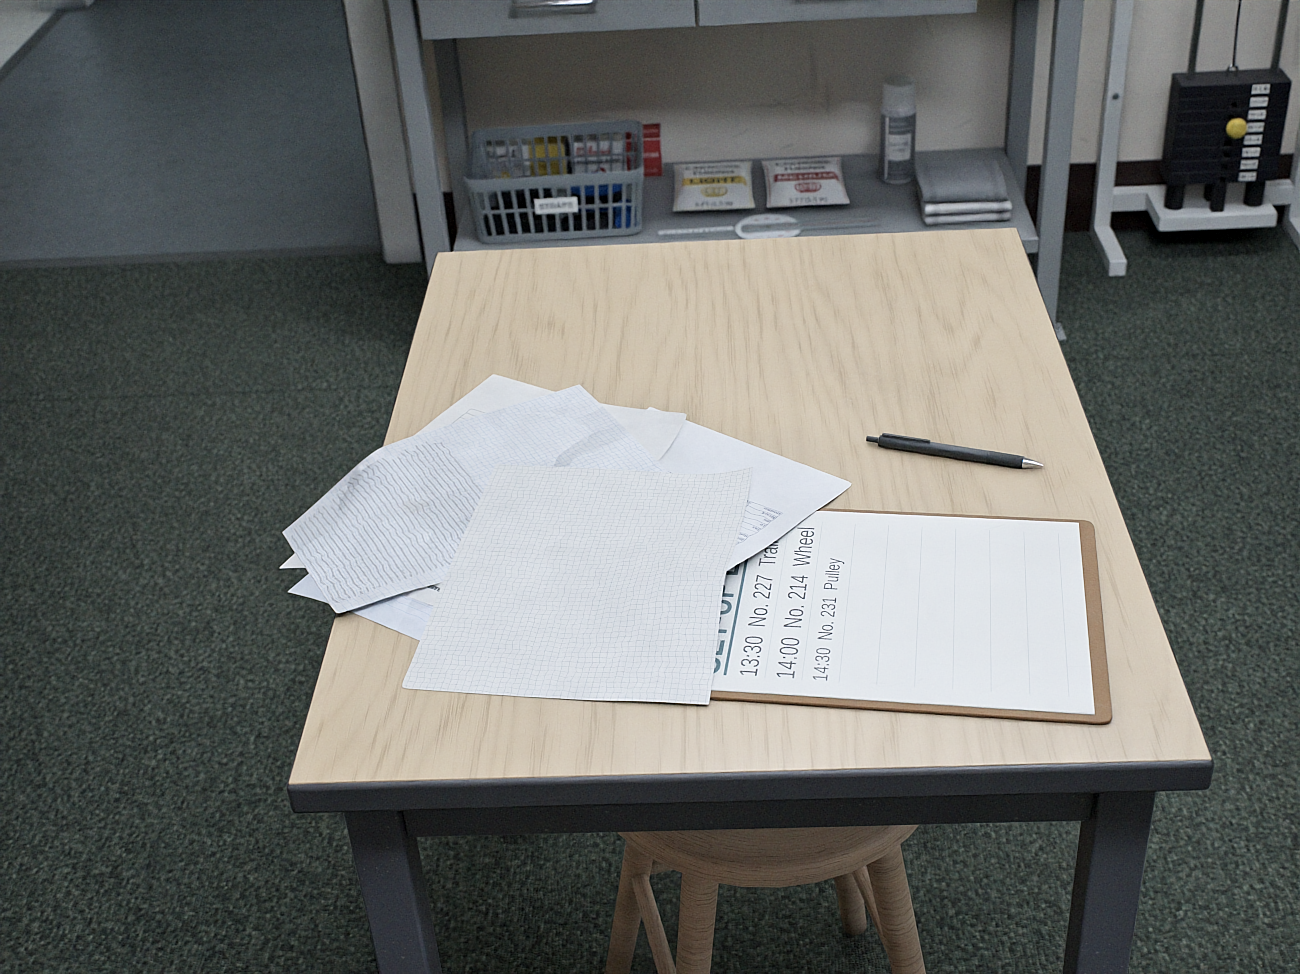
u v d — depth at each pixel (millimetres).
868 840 1423
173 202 3753
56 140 4106
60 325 3291
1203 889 1946
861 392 1452
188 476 2809
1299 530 2504
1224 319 3041
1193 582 2417
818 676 1140
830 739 1095
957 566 1232
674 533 1278
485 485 1362
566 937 1943
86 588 2564
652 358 1522
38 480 2827
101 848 2105
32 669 2409
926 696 1117
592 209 3085
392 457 1405
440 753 1106
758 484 1341
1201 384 2861
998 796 1128
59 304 3367
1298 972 1841
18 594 2561
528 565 1267
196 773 2209
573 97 3235
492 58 3195
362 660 1190
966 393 1440
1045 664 1136
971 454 1348
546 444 1408
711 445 1394
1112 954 1200
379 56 3183
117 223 3677
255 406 2988
